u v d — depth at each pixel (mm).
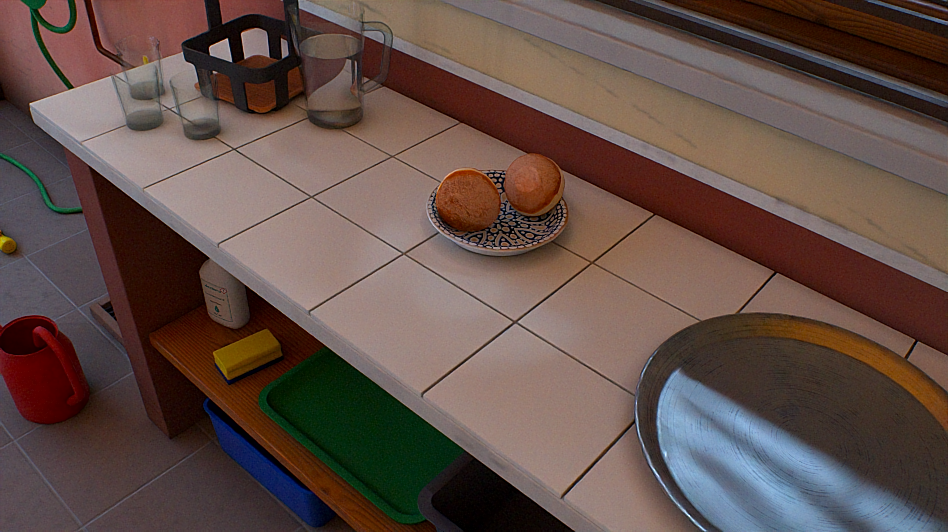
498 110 1298
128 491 1722
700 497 774
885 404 880
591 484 789
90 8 2122
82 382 1884
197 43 1384
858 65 1028
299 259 1050
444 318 972
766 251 1074
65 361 1709
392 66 1426
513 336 952
